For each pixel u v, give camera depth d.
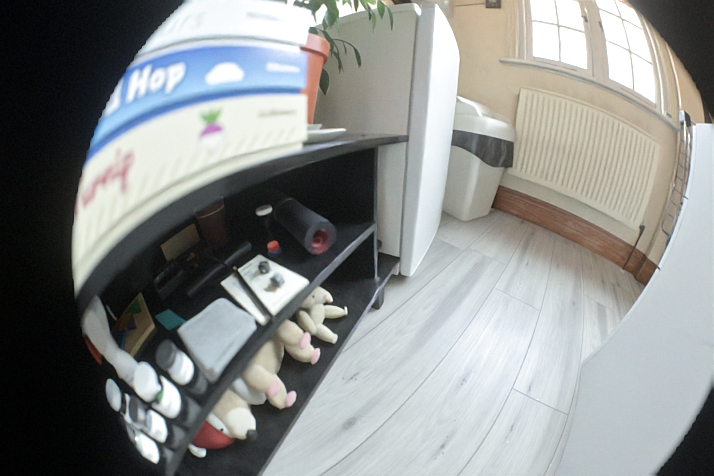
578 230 1.033
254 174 0.133
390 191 0.548
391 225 0.603
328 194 0.458
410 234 0.597
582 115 0.682
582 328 0.529
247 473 0.114
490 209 1.343
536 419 0.313
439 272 0.757
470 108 0.806
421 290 0.675
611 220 0.860
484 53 0.899
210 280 0.241
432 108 0.432
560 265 0.847
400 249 0.650
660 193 0.526
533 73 0.793
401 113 0.428
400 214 0.575
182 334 0.134
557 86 0.744
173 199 0.070
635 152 0.537
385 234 0.626
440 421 0.338
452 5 0.748
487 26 0.751
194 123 0.066
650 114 0.365
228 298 0.228
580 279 0.761
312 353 0.313
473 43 0.892
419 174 0.499
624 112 0.516
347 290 0.499
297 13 0.082
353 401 0.365
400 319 0.571
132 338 0.088
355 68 0.387
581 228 1.014
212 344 0.150
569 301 0.643
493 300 0.650
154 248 0.209
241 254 0.303
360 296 0.487
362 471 0.234
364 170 0.399
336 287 0.504
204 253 0.254
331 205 0.471
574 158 0.833
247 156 0.124
